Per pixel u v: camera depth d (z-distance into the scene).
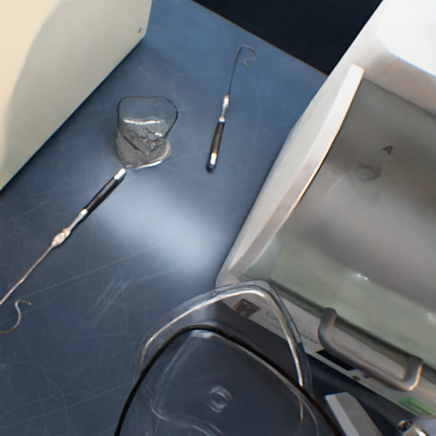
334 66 0.598
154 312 0.442
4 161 0.426
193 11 0.624
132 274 0.454
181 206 0.495
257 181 0.525
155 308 0.443
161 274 0.459
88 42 0.442
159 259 0.465
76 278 0.443
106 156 0.506
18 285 0.431
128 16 0.492
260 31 0.615
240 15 0.611
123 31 0.503
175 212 0.491
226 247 0.483
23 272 0.437
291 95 0.589
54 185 0.481
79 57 0.443
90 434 0.389
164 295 0.450
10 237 0.449
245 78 0.588
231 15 0.618
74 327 0.424
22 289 0.430
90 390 0.403
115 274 0.451
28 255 0.445
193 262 0.470
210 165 0.513
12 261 0.440
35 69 0.383
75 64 0.444
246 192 0.516
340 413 0.131
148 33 0.593
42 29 0.358
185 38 0.600
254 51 0.608
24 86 0.382
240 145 0.542
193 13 0.622
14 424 0.383
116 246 0.463
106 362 0.415
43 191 0.476
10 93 0.369
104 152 0.507
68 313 0.428
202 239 0.483
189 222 0.488
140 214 0.483
